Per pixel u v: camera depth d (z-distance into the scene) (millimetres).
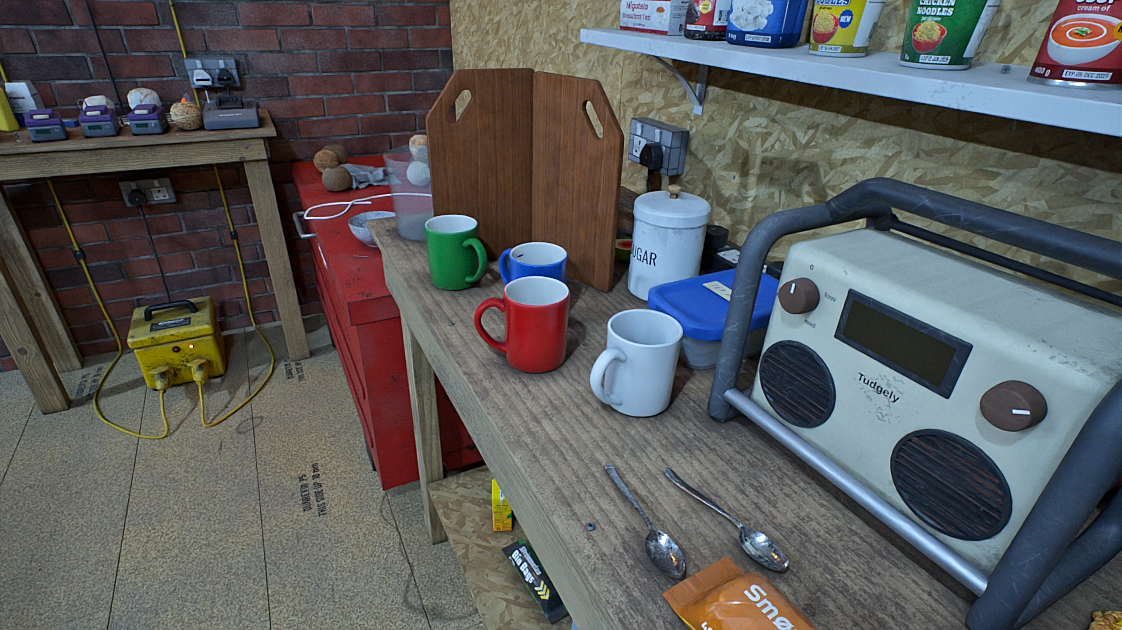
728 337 585
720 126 1083
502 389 688
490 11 1901
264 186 1908
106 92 1905
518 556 1178
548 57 1616
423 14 2201
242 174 2180
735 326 576
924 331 441
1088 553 479
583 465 582
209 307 2131
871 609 455
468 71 853
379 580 1430
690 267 856
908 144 783
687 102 1150
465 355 749
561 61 1557
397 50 2221
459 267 883
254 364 2212
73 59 1836
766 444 615
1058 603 464
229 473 1727
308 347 2232
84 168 1667
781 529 519
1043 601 444
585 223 886
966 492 441
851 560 493
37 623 1326
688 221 812
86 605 1364
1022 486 407
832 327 513
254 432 1884
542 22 1607
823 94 880
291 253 2390
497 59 1929
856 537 513
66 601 1372
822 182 912
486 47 1991
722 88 1060
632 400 635
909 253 518
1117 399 333
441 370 887
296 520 1582
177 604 1369
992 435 417
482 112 888
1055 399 379
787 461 593
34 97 1748
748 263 543
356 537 1538
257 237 2303
